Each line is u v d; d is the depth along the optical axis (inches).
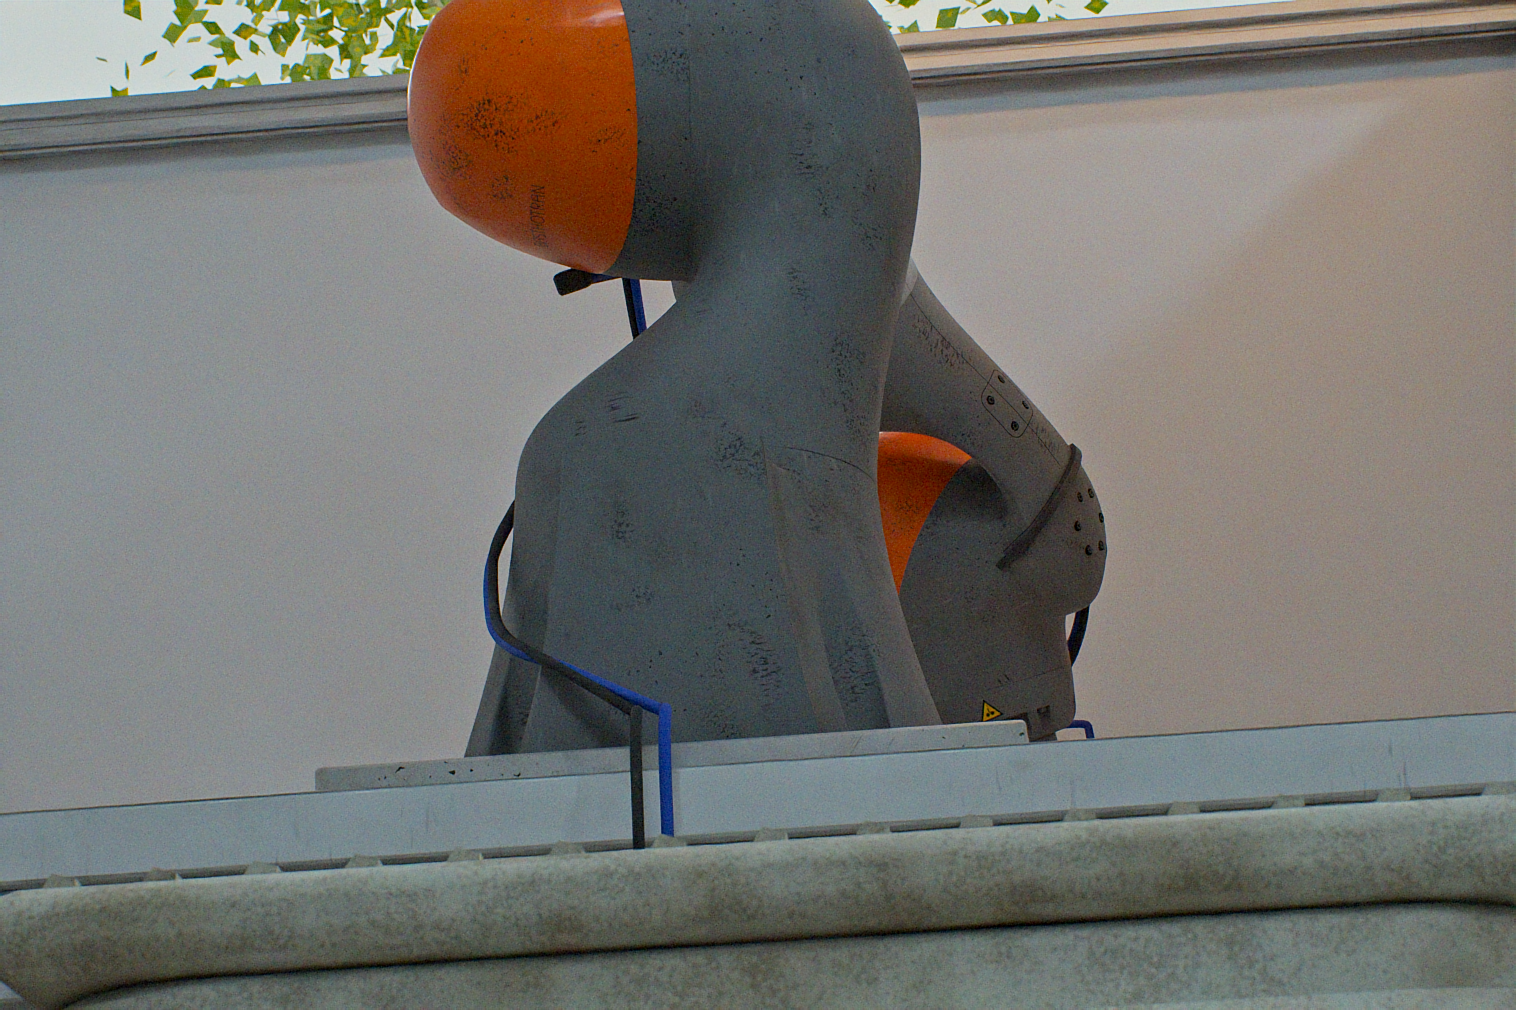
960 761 74.00
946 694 105.88
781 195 81.95
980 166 120.33
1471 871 36.58
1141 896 36.81
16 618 119.23
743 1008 36.93
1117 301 118.72
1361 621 115.30
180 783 117.32
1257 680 115.11
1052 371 118.30
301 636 118.23
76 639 118.87
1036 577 104.70
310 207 122.03
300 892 37.45
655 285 120.26
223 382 120.71
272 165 122.54
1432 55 119.93
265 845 74.83
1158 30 120.01
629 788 74.46
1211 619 115.74
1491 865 36.55
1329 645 115.19
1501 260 117.93
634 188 82.34
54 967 37.55
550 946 37.30
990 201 119.98
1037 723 105.92
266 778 117.12
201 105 122.16
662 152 82.08
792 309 81.05
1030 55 119.89
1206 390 117.68
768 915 37.04
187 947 37.42
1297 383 117.48
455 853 37.73
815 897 37.00
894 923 37.05
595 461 77.54
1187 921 36.87
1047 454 104.75
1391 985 36.47
